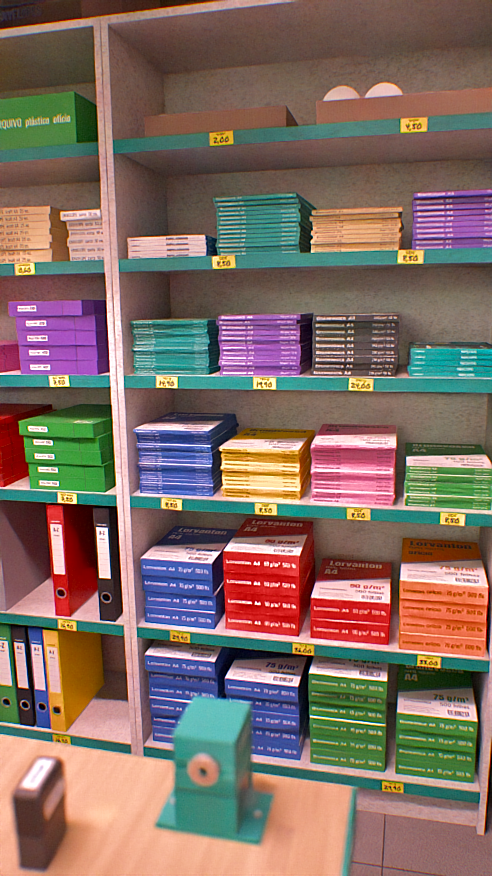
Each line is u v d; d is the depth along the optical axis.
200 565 1.874
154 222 1.977
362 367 1.683
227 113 1.646
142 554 1.967
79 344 1.820
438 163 1.876
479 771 1.830
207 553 1.942
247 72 1.945
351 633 1.827
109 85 1.655
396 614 1.992
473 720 1.781
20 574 2.120
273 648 1.852
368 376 1.684
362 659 1.799
